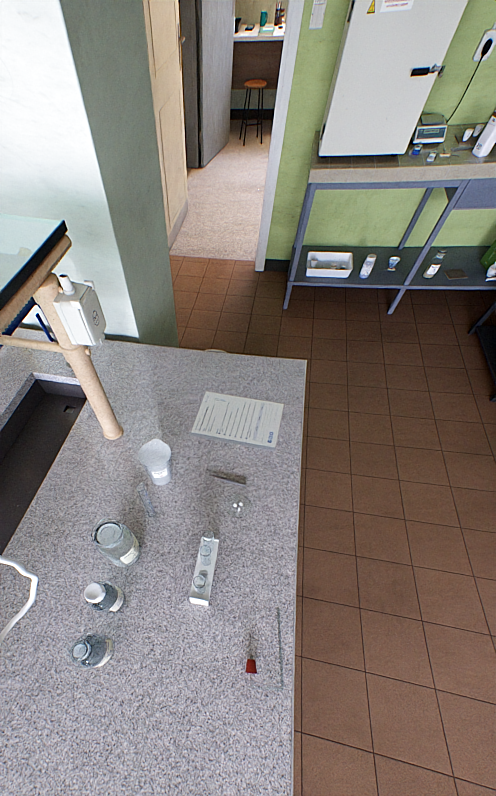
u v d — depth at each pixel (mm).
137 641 665
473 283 2478
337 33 2048
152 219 1208
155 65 2470
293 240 2891
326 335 2603
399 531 1713
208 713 601
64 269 1066
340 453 1991
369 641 1443
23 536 795
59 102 755
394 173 2003
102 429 976
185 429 970
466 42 2021
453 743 1269
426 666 1395
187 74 3837
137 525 804
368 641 1443
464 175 1978
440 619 1488
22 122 796
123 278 1050
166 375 1099
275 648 653
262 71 4808
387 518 1753
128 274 1069
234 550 763
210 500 837
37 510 833
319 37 2067
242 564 745
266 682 624
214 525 799
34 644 669
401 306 2759
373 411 2165
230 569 739
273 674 630
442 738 1276
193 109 4025
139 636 670
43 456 1051
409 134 1931
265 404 1015
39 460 1043
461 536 1693
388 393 2247
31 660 654
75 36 705
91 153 811
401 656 1413
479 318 2445
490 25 1974
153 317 1364
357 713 1313
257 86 4373
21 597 719
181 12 3544
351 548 1668
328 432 2082
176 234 3482
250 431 958
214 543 695
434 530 1712
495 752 1259
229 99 4502
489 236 2694
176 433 962
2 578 742
